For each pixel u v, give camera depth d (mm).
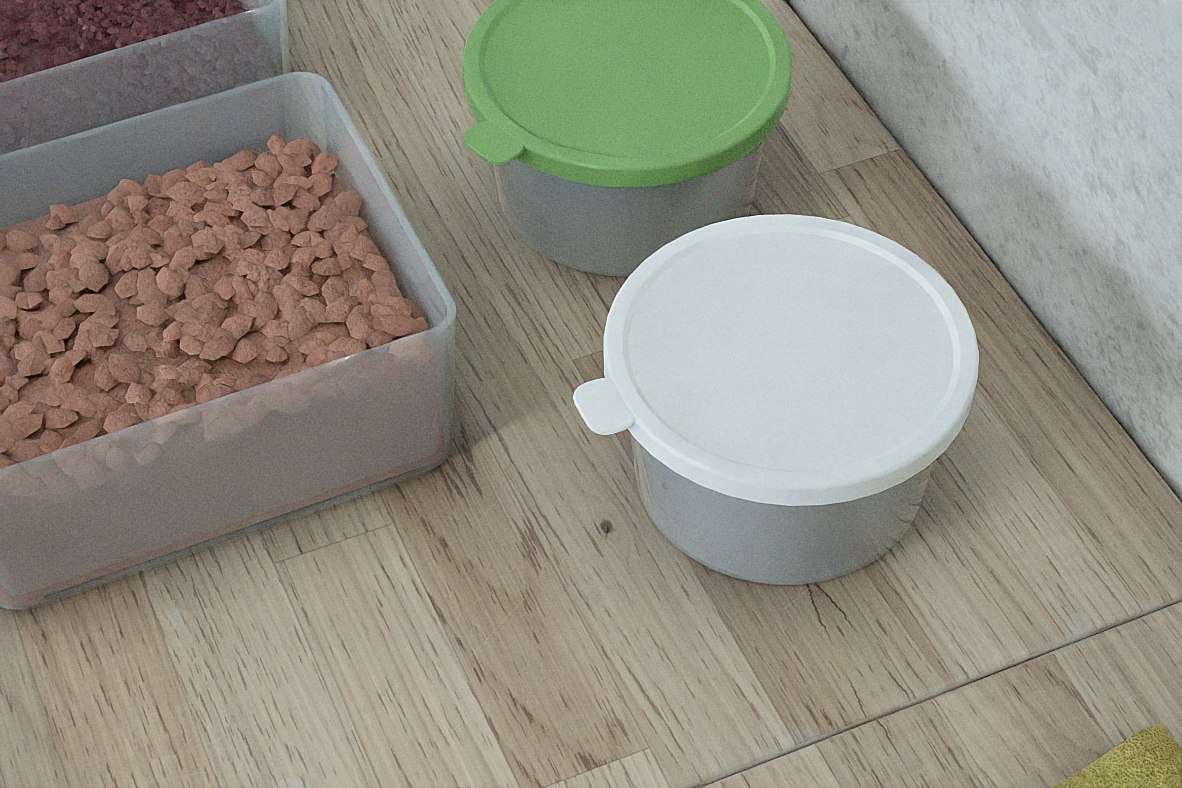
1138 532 727
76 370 706
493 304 798
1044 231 776
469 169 847
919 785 662
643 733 675
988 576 715
